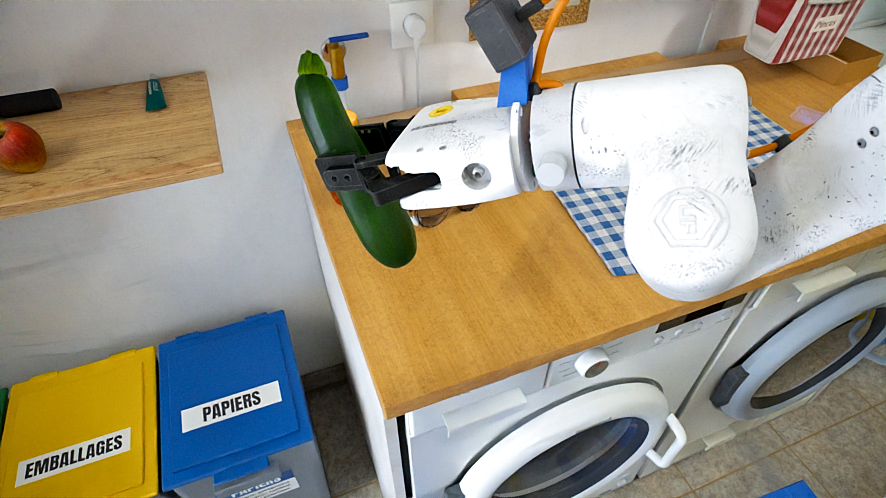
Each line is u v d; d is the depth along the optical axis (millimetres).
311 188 885
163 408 1090
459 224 828
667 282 310
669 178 315
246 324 1240
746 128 325
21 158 677
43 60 816
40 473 987
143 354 1179
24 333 1126
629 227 325
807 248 379
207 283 1220
